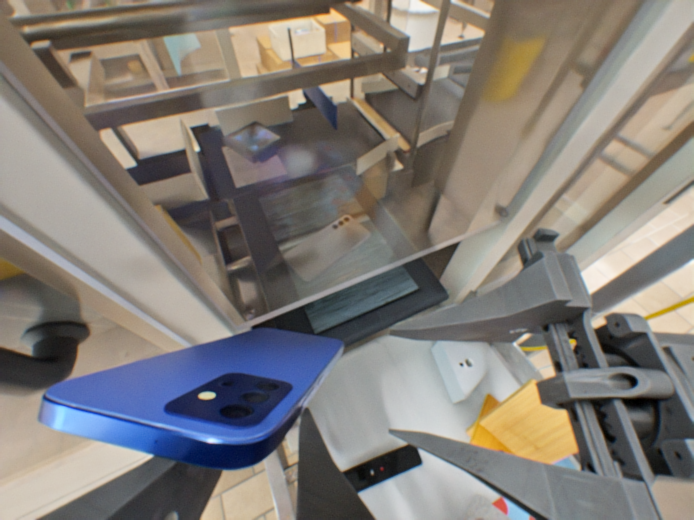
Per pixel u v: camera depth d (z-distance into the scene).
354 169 0.697
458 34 3.787
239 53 3.355
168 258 0.169
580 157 0.292
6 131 0.090
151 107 0.407
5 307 0.404
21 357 0.120
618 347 0.120
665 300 1.497
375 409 0.388
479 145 0.611
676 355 0.103
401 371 0.417
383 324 0.462
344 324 0.459
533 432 0.312
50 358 0.137
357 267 0.520
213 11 0.487
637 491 0.082
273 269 0.519
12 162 0.096
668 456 0.093
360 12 0.567
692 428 0.091
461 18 0.843
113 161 0.144
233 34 3.673
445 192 0.770
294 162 0.706
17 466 0.428
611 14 0.204
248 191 0.643
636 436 0.101
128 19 0.451
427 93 0.600
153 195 0.557
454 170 0.708
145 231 0.150
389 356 0.430
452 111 0.860
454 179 0.720
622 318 0.112
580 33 0.223
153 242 0.155
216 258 0.654
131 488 0.066
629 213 0.497
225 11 0.494
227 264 0.528
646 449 0.108
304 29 2.421
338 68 0.479
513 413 0.319
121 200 0.134
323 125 0.806
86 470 0.368
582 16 0.380
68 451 0.308
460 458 0.106
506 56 0.491
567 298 0.117
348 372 0.416
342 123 0.813
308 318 0.464
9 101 0.086
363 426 0.377
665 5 0.180
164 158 0.629
